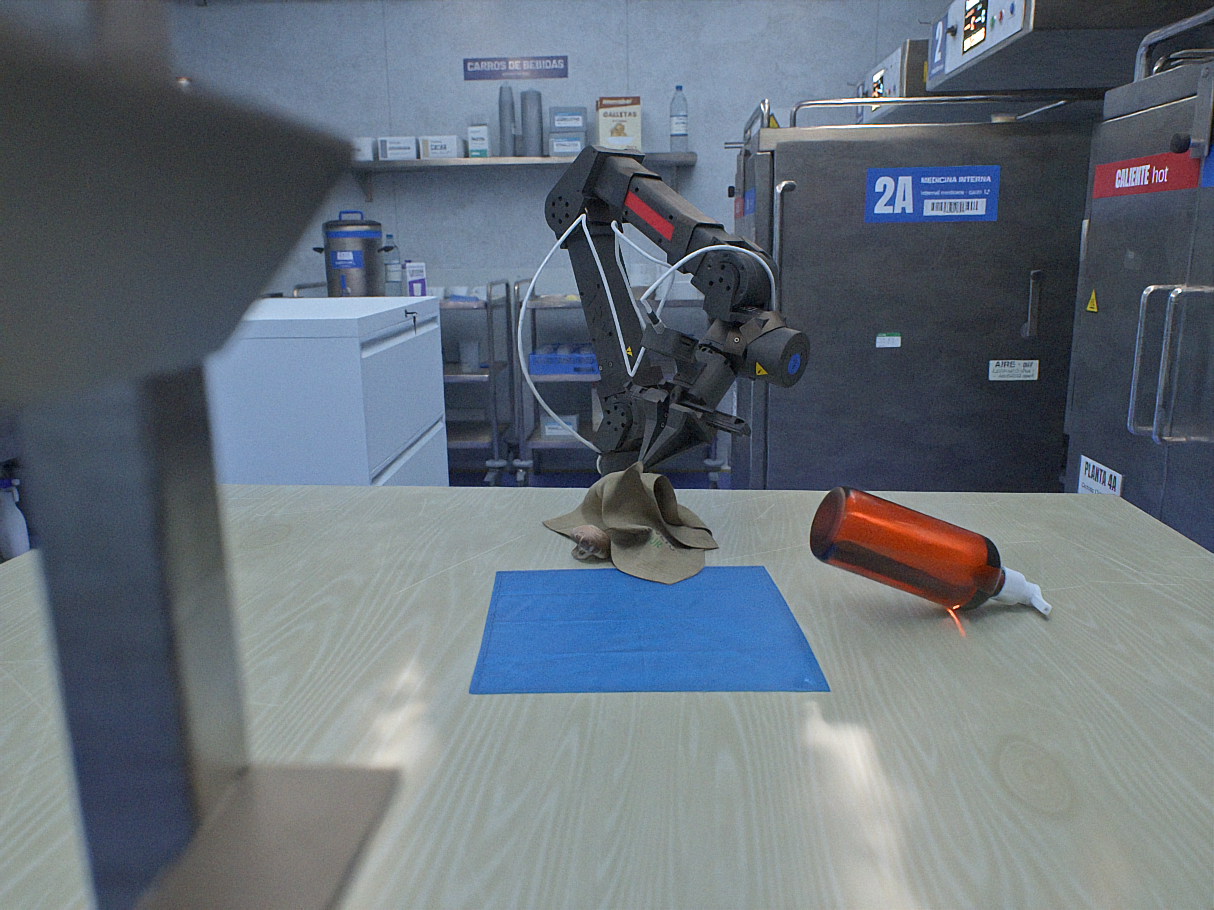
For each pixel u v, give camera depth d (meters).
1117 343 1.723
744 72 4.329
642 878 0.482
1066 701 0.659
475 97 4.426
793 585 0.891
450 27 4.363
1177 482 1.522
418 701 0.675
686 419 0.993
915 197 2.271
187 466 0.169
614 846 0.508
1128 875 0.479
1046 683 0.687
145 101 0.098
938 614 0.816
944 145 2.243
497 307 4.642
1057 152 2.231
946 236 2.289
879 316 2.342
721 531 1.061
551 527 1.081
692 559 0.957
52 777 0.584
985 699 0.664
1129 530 1.041
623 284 1.151
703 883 0.478
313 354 1.885
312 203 0.161
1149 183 1.606
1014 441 2.391
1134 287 1.660
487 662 0.734
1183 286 1.503
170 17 4.429
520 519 1.120
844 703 0.662
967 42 2.517
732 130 4.389
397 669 0.726
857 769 0.579
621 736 0.622
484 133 4.286
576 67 4.369
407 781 0.574
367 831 0.172
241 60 4.453
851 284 2.329
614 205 1.091
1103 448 1.778
